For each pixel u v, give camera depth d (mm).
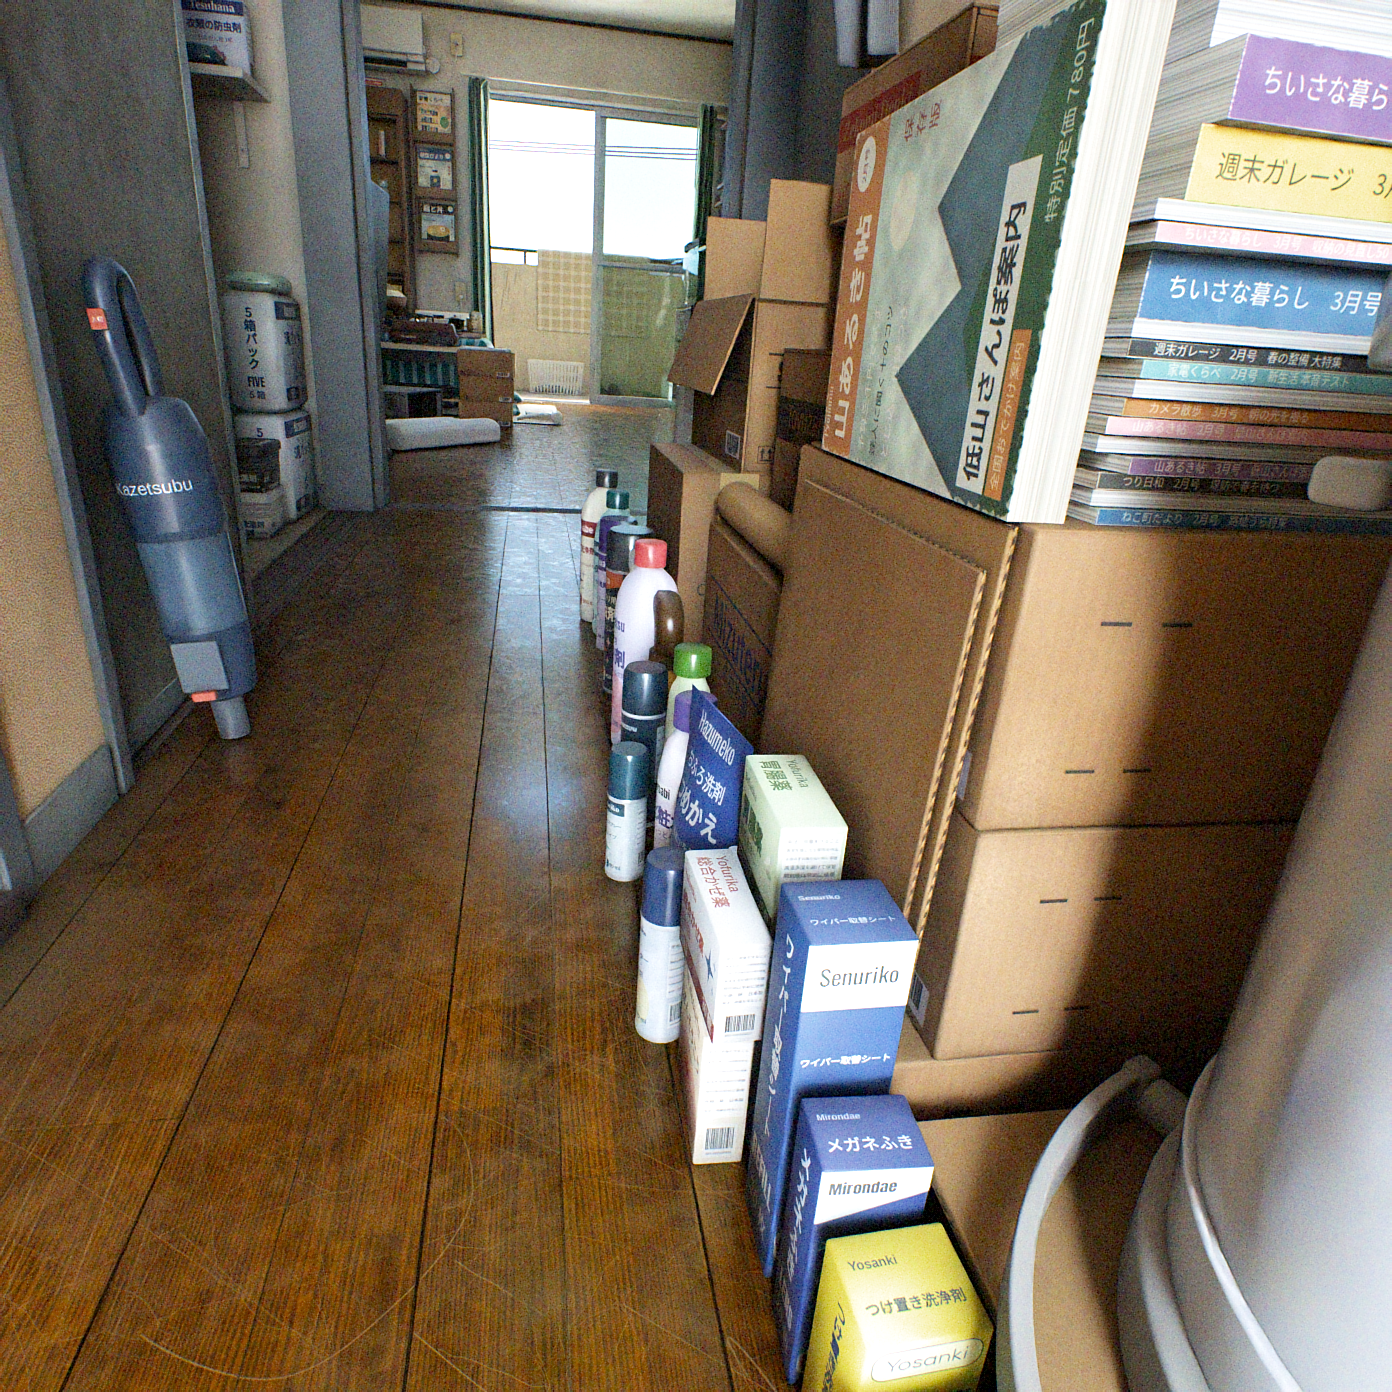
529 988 674
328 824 875
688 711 734
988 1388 431
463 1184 516
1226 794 424
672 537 1158
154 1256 465
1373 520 397
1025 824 412
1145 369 350
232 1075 579
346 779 963
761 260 1308
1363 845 239
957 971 435
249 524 1959
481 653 1367
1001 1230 383
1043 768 401
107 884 761
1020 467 360
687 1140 554
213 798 907
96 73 895
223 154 2038
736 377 1103
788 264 1007
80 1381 408
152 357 906
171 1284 452
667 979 610
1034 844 413
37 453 760
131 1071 576
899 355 474
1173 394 355
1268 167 339
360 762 1002
